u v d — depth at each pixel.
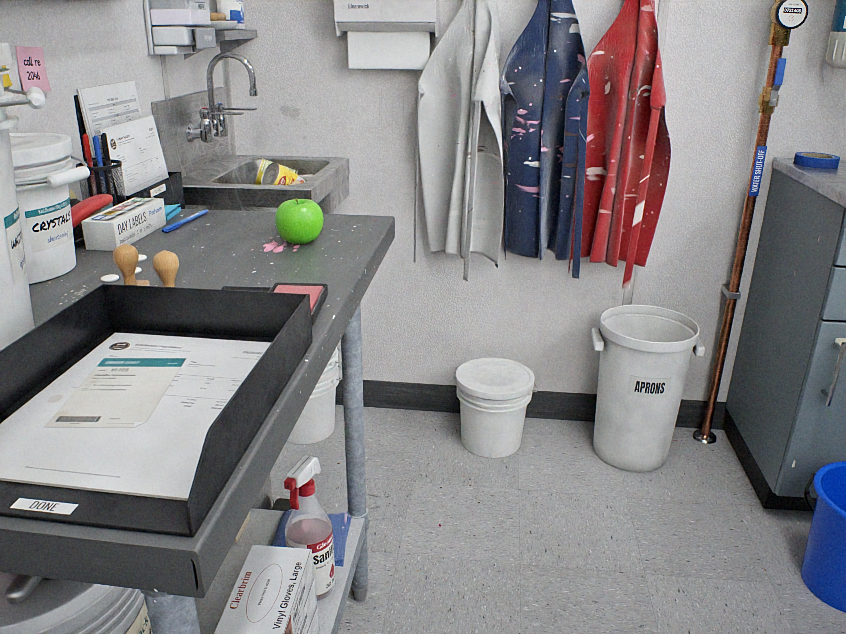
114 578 0.502
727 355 2.196
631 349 1.918
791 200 1.816
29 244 0.946
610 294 2.164
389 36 1.893
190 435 0.605
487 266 2.176
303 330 0.757
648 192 1.970
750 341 2.066
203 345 0.774
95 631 0.824
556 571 1.692
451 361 2.320
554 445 2.205
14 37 1.140
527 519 1.873
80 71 1.334
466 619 1.552
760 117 1.854
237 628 0.995
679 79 1.898
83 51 1.339
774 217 1.927
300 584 1.079
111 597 0.841
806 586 1.637
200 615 1.236
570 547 1.771
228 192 1.678
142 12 1.549
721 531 1.825
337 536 1.423
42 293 0.936
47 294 0.933
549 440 2.231
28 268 0.958
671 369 1.922
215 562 0.515
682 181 2.004
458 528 1.838
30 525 0.501
